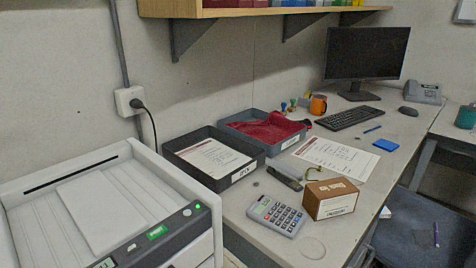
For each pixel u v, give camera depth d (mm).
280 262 606
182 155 1001
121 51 758
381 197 777
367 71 1547
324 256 598
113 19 717
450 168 1691
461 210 1704
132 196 604
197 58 999
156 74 894
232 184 835
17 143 664
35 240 489
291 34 1313
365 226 677
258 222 694
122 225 507
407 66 1684
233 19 1066
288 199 778
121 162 736
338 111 1401
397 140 1098
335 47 1469
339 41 1458
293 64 1511
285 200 774
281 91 1510
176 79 960
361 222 689
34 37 621
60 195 590
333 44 1461
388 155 991
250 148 984
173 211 559
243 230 676
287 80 1519
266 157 993
